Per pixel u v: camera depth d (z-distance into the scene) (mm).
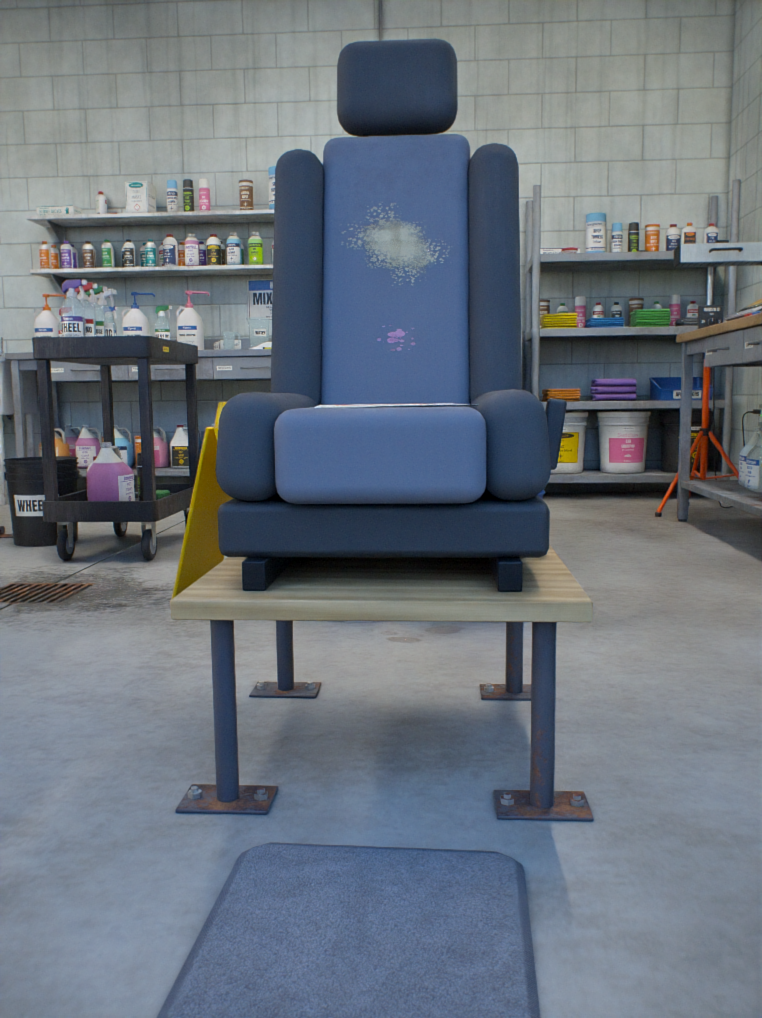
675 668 2017
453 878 1131
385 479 1277
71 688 1923
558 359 5612
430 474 1272
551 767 1323
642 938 1017
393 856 1187
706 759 1513
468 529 1319
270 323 5703
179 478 5872
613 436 5298
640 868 1167
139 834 1273
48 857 1212
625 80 5376
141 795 1399
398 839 1251
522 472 1283
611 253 5065
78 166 5657
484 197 1727
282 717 1734
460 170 1769
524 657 2115
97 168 5650
